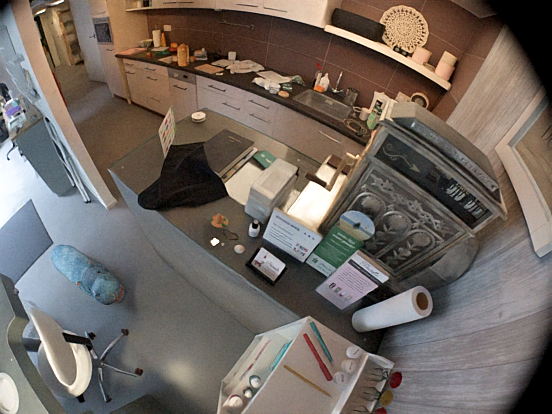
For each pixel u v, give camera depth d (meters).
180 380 1.168
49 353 0.492
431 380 0.271
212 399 1.123
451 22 0.705
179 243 0.826
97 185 1.568
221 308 1.450
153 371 1.173
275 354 0.736
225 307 1.292
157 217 0.771
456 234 0.320
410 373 0.340
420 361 0.338
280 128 1.698
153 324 1.350
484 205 0.246
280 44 1.644
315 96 1.707
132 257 1.599
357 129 1.395
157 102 2.403
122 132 2.459
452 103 0.826
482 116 0.486
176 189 0.760
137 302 1.417
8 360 0.450
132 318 1.348
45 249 1.499
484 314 0.243
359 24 1.005
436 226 0.346
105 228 1.706
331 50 1.440
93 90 3.218
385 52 1.042
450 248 0.345
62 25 3.180
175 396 1.103
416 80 1.186
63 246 1.266
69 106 2.883
